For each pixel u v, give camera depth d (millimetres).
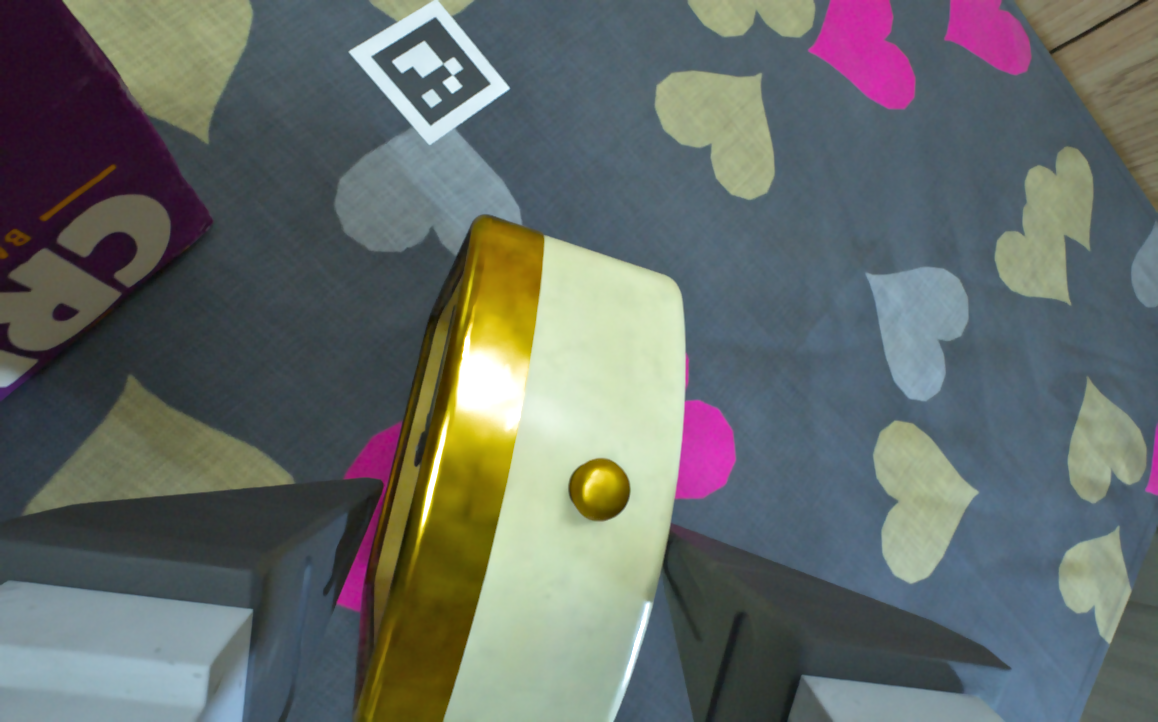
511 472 93
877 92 297
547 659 97
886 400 277
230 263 185
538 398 97
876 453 271
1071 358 329
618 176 238
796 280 265
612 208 236
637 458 102
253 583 55
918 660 63
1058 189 342
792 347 260
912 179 299
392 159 207
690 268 246
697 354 242
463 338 95
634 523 100
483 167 218
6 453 160
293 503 81
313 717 179
